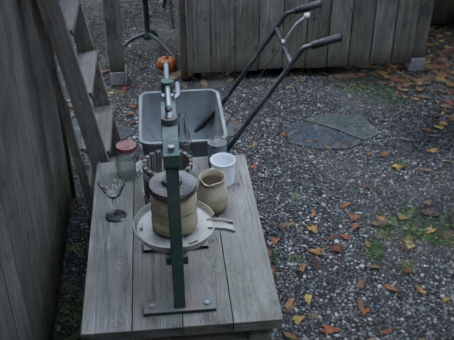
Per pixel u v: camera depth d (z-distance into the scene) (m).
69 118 2.515
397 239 3.005
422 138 3.712
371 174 3.425
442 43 4.753
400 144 3.663
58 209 2.812
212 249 2.149
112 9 3.972
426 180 3.373
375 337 2.540
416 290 2.741
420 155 3.567
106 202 2.355
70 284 2.777
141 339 1.959
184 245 1.878
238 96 4.105
